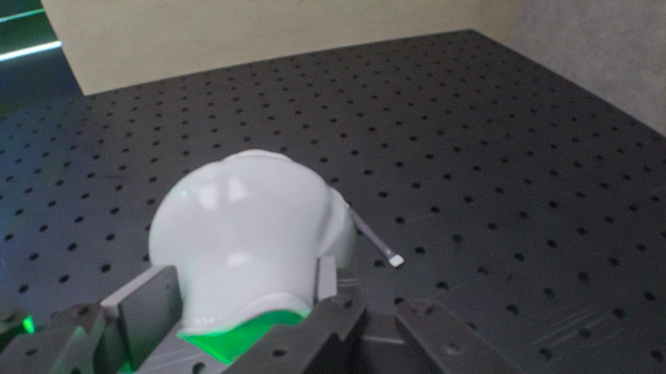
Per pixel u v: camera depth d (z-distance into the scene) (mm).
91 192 489
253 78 753
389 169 507
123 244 415
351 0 949
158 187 493
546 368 291
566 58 1034
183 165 530
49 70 2803
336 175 501
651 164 496
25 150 581
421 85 703
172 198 140
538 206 441
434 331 70
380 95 675
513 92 674
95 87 849
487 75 733
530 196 455
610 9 861
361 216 440
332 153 540
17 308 346
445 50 842
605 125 580
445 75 736
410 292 357
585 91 675
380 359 78
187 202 134
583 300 338
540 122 590
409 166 511
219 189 135
